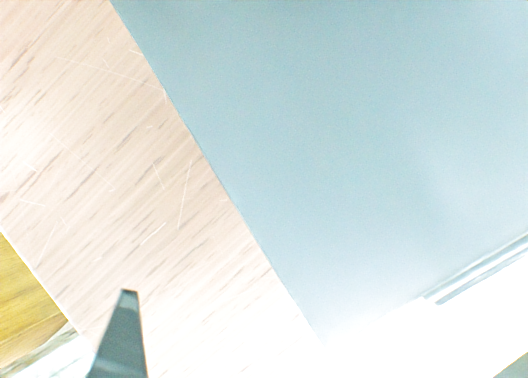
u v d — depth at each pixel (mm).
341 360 291
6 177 318
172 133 298
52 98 309
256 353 299
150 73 298
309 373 295
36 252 318
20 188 317
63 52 306
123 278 310
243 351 301
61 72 307
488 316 276
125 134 303
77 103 307
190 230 301
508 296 274
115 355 73
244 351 301
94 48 302
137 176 304
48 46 307
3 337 937
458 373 281
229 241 297
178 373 308
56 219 314
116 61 301
